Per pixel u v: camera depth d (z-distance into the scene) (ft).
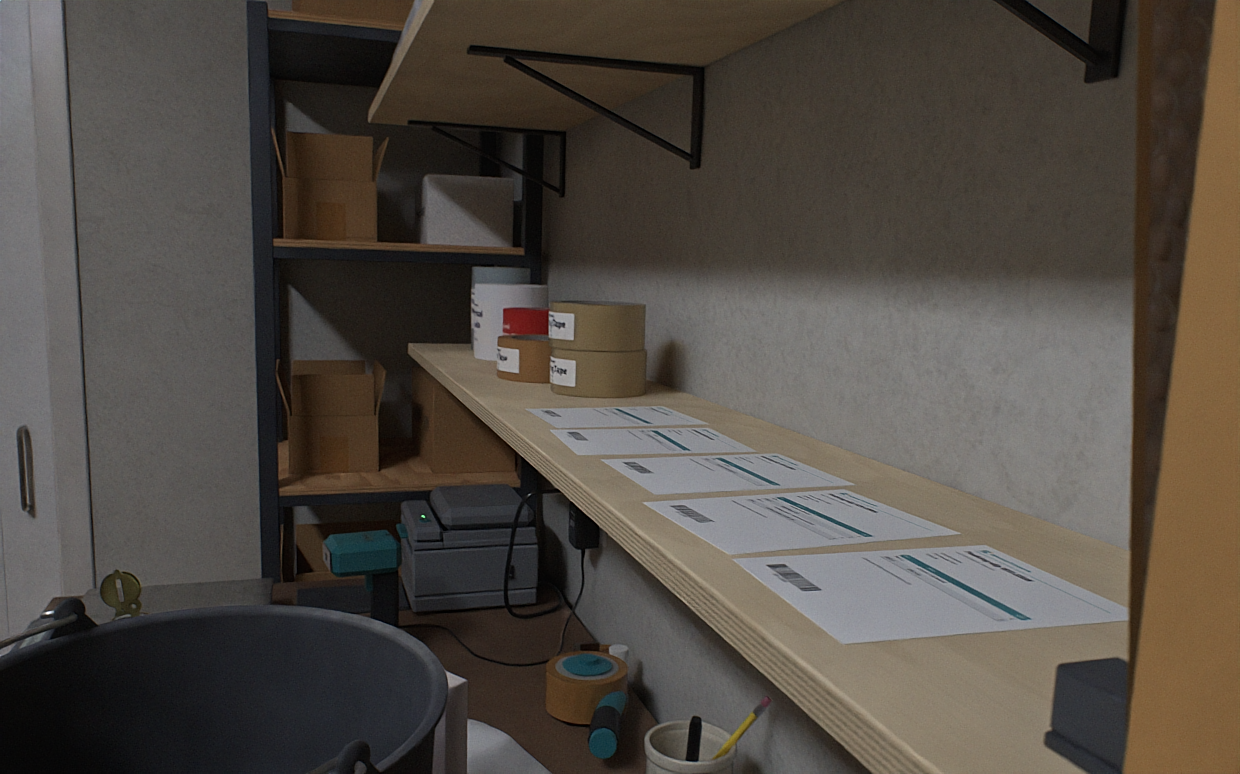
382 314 6.749
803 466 2.277
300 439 5.581
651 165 3.889
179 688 2.301
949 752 0.936
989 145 1.990
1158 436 0.826
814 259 2.673
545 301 4.533
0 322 6.269
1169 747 0.784
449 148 6.711
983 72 2.004
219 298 6.422
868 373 2.428
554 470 2.249
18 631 6.583
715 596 1.379
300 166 5.344
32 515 6.498
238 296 6.455
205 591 4.604
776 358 2.896
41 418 6.425
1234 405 0.725
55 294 6.103
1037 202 1.863
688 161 3.430
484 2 2.606
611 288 4.415
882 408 2.372
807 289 2.712
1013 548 1.647
